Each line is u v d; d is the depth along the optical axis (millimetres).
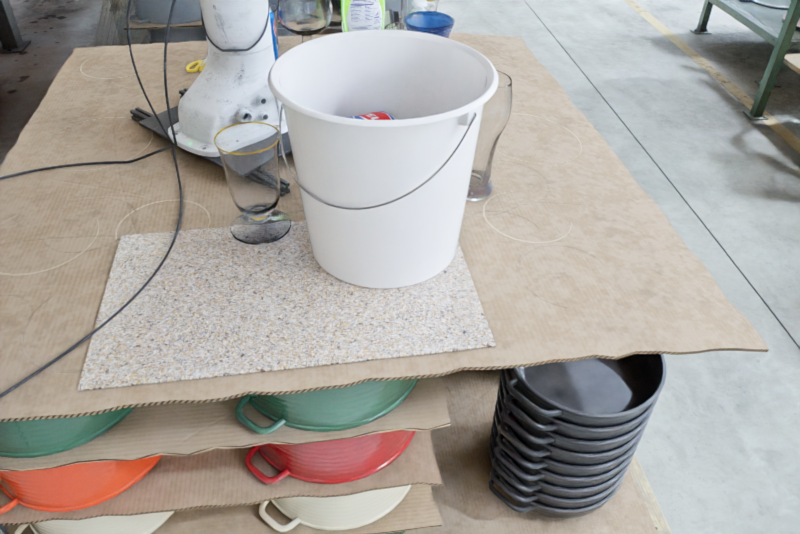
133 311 828
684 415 1549
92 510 901
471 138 771
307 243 942
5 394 721
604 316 847
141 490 927
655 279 922
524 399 954
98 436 838
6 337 792
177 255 917
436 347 788
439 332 807
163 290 860
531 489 1079
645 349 805
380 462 951
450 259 904
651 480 1412
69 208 1008
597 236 990
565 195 1075
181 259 911
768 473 1426
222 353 775
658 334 830
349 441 892
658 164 2458
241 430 852
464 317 829
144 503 911
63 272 889
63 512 897
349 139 706
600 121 2722
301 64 839
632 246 980
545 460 1051
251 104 1103
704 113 2802
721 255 2032
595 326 830
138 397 725
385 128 691
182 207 1013
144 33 3454
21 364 759
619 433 994
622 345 808
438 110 914
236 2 1002
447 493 1225
